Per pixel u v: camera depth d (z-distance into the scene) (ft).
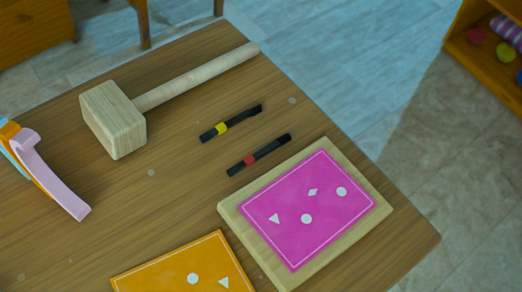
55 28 5.858
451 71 5.937
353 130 5.396
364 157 2.138
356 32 6.379
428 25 6.487
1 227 1.981
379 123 5.446
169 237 1.943
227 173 2.093
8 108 5.734
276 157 2.153
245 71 2.464
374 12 6.642
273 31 6.396
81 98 2.124
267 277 1.829
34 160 1.926
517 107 5.406
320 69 5.967
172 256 1.881
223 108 2.324
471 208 4.736
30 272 1.861
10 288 1.821
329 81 5.845
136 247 1.920
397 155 5.177
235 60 2.407
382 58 6.078
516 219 4.617
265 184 1.992
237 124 2.266
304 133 2.226
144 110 2.210
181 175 2.112
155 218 1.994
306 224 1.865
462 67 5.982
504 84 5.422
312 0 6.795
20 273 1.859
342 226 1.852
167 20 6.572
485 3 5.826
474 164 5.064
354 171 2.014
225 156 2.164
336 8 6.687
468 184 4.913
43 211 2.024
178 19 6.578
